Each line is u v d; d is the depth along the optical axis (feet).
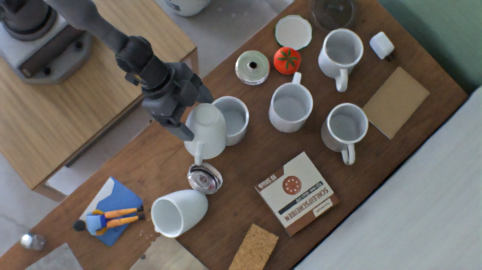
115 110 5.318
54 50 5.058
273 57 4.787
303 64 4.783
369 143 4.682
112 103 5.329
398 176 4.117
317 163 4.643
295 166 4.563
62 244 4.479
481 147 2.272
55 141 5.254
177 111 3.777
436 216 1.870
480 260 1.136
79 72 5.373
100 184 4.570
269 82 4.749
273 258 4.505
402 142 4.691
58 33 4.910
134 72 3.591
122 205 4.539
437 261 1.398
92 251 4.477
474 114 3.465
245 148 4.650
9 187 6.961
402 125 4.699
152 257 4.453
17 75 5.202
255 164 4.629
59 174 6.513
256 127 4.681
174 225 4.397
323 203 4.518
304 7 4.871
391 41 4.839
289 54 4.643
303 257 4.685
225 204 4.569
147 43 3.571
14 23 4.580
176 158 4.622
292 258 4.508
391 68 4.798
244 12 7.427
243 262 4.400
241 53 4.786
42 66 5.184
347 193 4.607
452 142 3.205
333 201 4.523
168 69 3.745
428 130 4.714
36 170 5.203
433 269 1.366
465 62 4.846
